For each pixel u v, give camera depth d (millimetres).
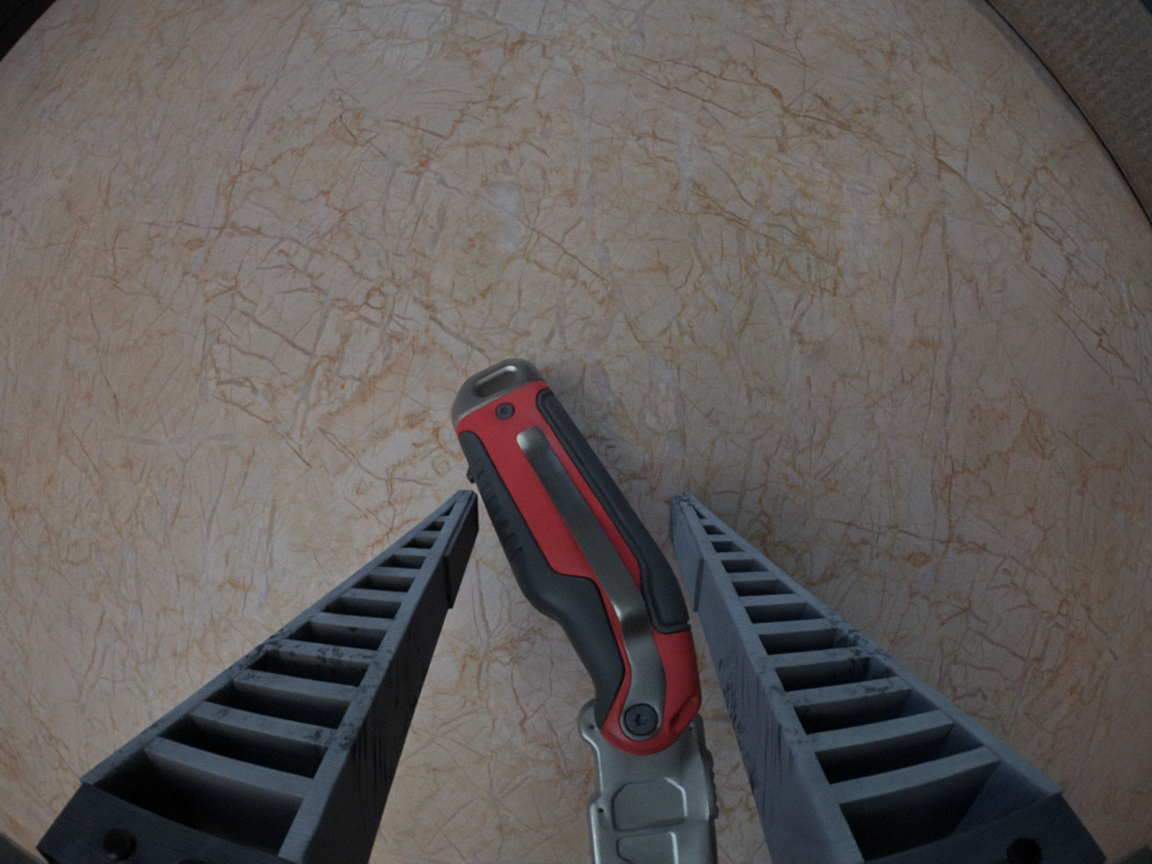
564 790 179
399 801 178
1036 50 802
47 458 189
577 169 204
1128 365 200
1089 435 195
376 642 81
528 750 181
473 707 183
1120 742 178
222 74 210
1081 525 191
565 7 213
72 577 183
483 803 178
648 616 119
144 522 187
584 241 200
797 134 207
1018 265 203
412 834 176
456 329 196
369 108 207
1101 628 186
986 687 184
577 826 178
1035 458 194
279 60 210
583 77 209
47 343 195
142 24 217
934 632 186
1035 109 215
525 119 206
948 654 185
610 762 114
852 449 193
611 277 199
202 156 205
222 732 55
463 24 212
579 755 181
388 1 214
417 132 205
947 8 221
